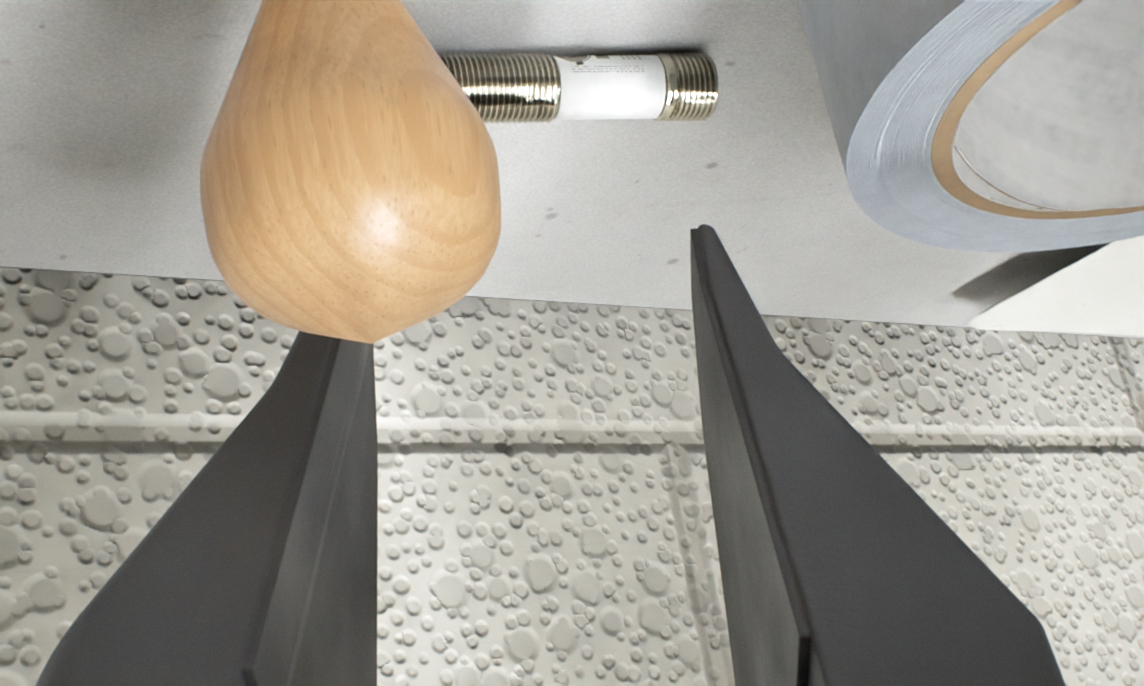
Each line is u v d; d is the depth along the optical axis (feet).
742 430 0.482
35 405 0.960
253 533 0.458
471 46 0.752
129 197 0.845
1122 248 1.107
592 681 1.081
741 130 0.891
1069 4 0.530
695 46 0.788
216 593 0.438
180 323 1.036
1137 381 1.569
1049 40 0.767
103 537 0.946
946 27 0.532
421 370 1.121
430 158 0.433
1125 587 1.420
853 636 0.405
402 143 0.430
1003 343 1.483
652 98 0.767
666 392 1.234
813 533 0.438
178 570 0.448
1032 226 0.736
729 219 1.016
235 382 1.039
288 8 0.467
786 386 0.496
